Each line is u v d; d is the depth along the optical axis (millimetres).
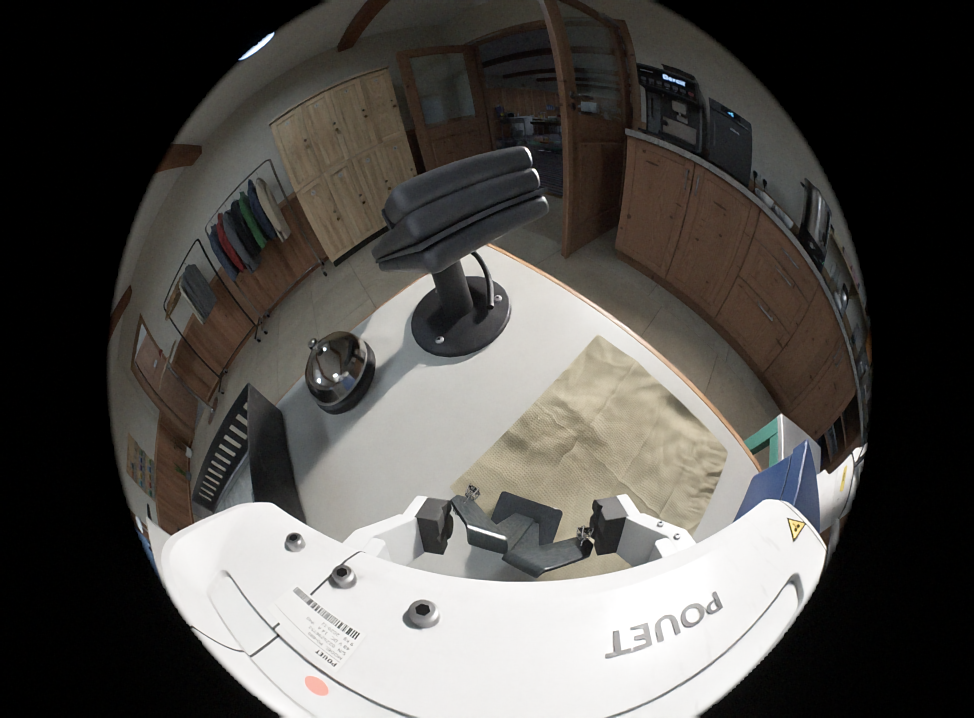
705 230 698
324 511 155
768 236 332
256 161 756
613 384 177
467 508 85
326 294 1764
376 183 1726
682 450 139
